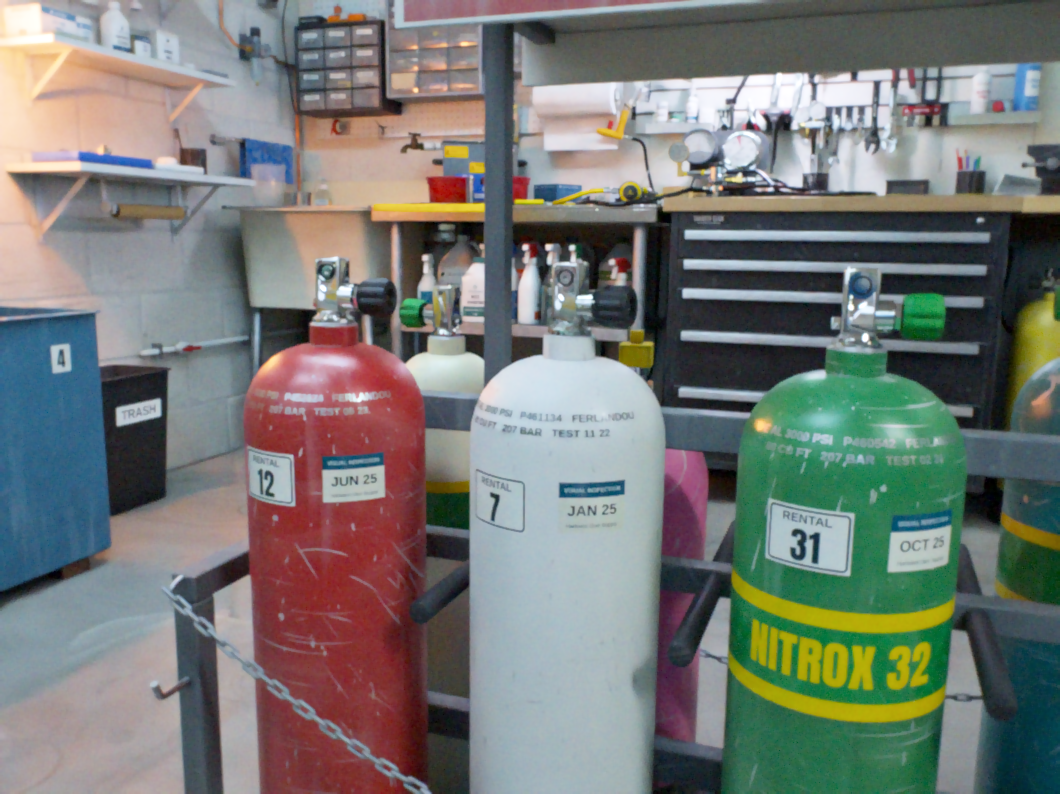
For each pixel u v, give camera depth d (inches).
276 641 36.24
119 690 64.57
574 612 31.87
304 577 35.26
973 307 97.22
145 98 116.15
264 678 35.32
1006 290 117.24
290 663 36.08
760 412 30.56
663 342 133.40
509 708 33.15
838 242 100.75
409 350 147.69
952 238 95.65
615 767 33.42
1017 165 114.62
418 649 38.32
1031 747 37.91
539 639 32.19
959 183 114.32
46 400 80.82
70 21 98.23
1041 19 37.09
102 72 109.43
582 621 31.96
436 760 48.54
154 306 120.05
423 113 139.57
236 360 136.55
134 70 109.09
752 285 104.59
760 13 39.65
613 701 32.88
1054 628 34.16
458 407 41.09
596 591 31.87
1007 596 38.70
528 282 114.29
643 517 32.42
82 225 108.22
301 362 35.20
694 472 42.59
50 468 81.74
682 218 106.07
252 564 36.94
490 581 33.00
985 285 96.50
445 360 45.87
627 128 130.28
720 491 118.06
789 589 29.19
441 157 140.56
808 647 29.03
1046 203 92.40
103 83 109.69
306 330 150.88
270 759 37.58
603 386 31.74
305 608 35.48
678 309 107.90
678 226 106.42
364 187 145.10
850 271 29.69
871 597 28.20
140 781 53.83
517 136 133.48
